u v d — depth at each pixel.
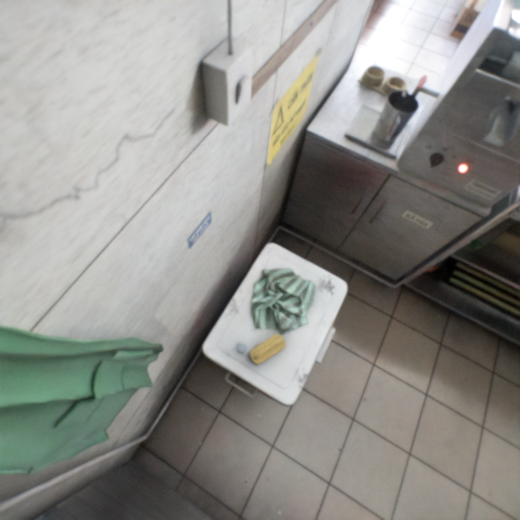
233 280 1.473
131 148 0.397
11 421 0.385
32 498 0.648
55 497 0.765
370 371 1.574
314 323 1.073
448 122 0.902
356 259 1.708
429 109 1.014
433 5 3.170
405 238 1.366
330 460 1.396
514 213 0.993
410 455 1.426
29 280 0.352
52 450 0.505
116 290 0.539
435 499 1.360
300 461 1.387
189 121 0.485
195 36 0.400
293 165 1.411
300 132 1.211
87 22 0.269
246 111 0.659
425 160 1.037
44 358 0.381
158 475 1.332
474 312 1.619
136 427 1.166
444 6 3.178
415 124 1.196
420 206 1.178
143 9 0.312
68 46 0.264
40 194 0.310
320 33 0.841
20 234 0.312
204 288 1.068
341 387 1.532
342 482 1.364
